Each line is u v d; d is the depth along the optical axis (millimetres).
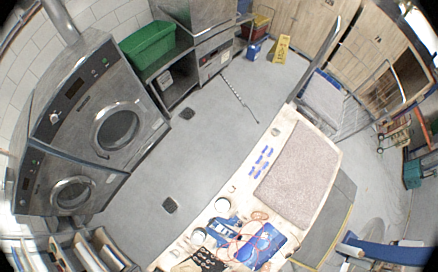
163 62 1251
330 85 1253
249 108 2049
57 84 399
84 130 734
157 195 1611
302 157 883
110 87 761
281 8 1916
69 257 589
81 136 729
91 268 628
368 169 1675
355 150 1817
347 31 1507
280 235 719
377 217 1282
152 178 1685
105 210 1476
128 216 1483
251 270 634
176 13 1021
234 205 800
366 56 1338
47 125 415
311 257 1220
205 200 1608
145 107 1211
